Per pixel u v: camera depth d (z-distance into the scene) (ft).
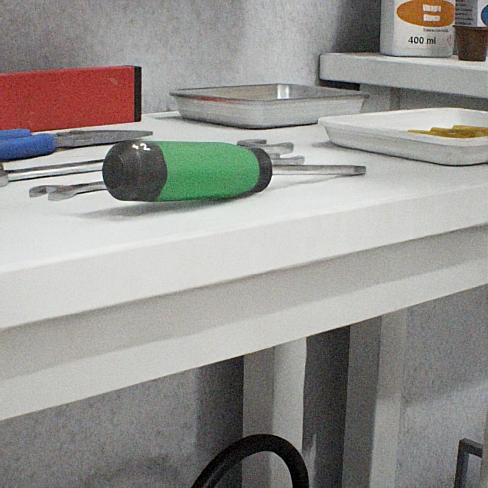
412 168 2.146
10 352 1.523
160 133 2.608
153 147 1.606
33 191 1.776
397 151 2.267
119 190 1.587
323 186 1.921
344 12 3.514
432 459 4.417
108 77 2.734
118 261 1.455
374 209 1.801
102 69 2.716
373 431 3.688
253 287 1.835
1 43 2.676
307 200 1.789
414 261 2.131
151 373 1.716
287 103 2.701
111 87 2.747
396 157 2.288
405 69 3.196
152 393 3.274
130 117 2.809
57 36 2.788
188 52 3.103
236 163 1.724
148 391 3.262
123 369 1.675
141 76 2.806
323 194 1.845
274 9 3.298
